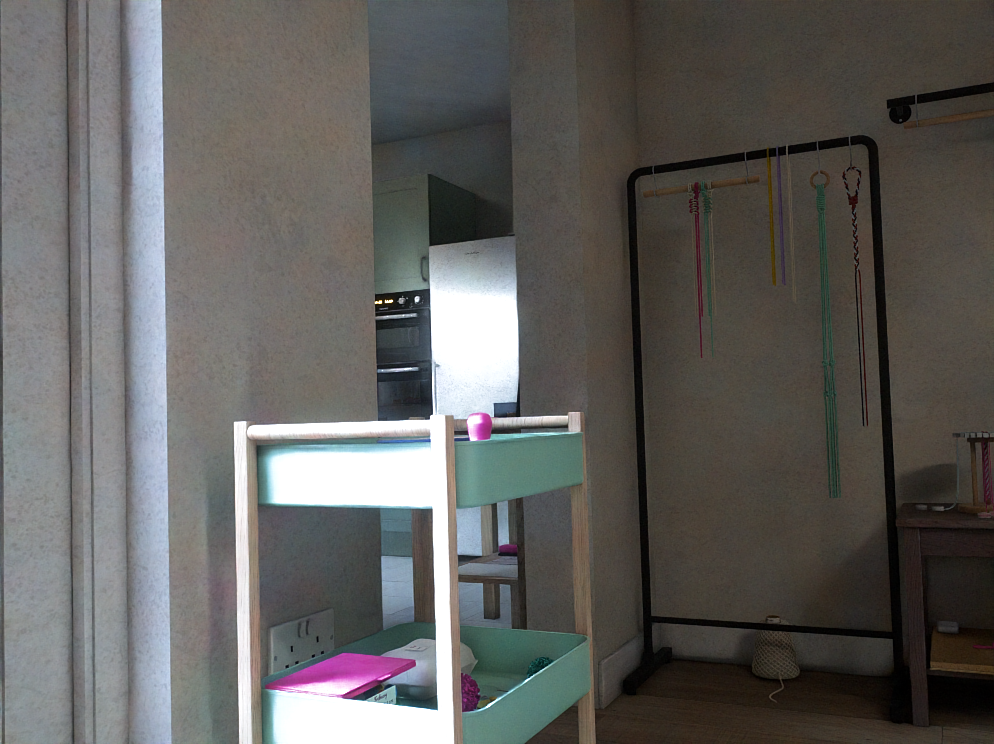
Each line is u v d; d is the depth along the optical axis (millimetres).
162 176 1158
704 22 2946
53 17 1136
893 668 2640
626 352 2808
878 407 2691
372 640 1394
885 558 2671
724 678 2691
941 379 2622
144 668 1147
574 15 2536
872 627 2681
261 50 1339
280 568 1322
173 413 1153
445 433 1003
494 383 4959
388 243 5344
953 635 2467
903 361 2666
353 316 1516
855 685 2585
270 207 1340
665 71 2997
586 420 2486
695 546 2911
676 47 2984
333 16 1505
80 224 1131
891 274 2686
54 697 1092
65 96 1146
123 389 1173
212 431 1213
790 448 2795
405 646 1377
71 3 1149
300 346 1387
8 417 1056
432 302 5139
